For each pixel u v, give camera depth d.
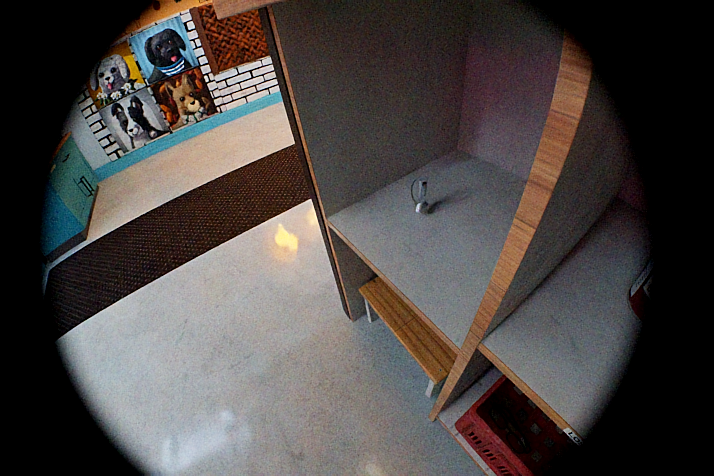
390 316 0.747
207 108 2.538
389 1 0.411
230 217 1.523
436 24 0.484
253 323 1.024
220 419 0.792
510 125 0.574
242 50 2.439
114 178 2.279
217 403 0.828
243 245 1.344
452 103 0.633
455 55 0.554
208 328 1.035
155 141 2.443
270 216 1.473
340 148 0.530
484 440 0.503
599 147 0.178
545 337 0.304
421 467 0.643
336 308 1.019
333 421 0.755
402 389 0.790
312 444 0.718
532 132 0.539
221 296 1.138
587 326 0.301
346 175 0.576
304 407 0.793
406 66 0.505
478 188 0.608
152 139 2.402
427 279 0.460
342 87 0.460
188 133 2.571
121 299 1.207
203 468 0.693
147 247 1.454
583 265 0.361
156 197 1.852
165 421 0.798
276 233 1.371
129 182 2.138
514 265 0.214
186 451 0.729
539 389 0.266
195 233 1.470
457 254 0.487
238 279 1.192
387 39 0.452
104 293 1.249
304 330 0.974
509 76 0.517
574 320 0.310
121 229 1.636
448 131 0.682
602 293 0.326
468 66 0.583
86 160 2.036
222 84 2.510
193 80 2.329
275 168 1.843
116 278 1.314
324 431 0.739
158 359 0.963
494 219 0.534
